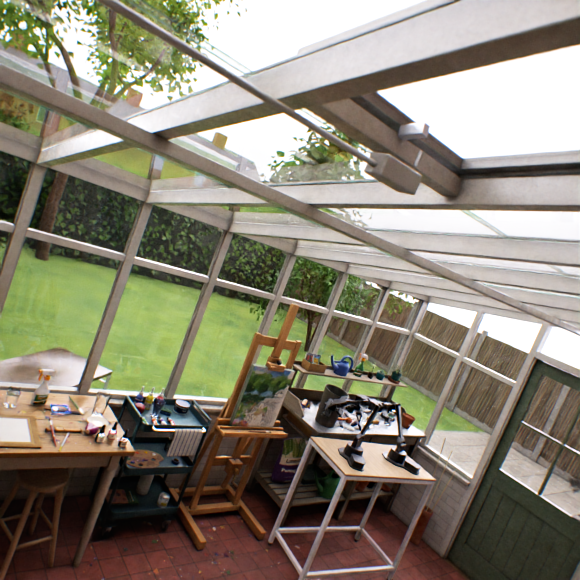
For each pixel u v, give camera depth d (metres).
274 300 3.898
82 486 3.394
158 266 3.220
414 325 5.131
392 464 3.632
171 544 3.272
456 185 1.319
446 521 4.447
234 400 3.499
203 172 1.542
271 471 4.306
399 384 4.945
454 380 4.730
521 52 0.606
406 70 0.717
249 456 3.791
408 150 1.169
